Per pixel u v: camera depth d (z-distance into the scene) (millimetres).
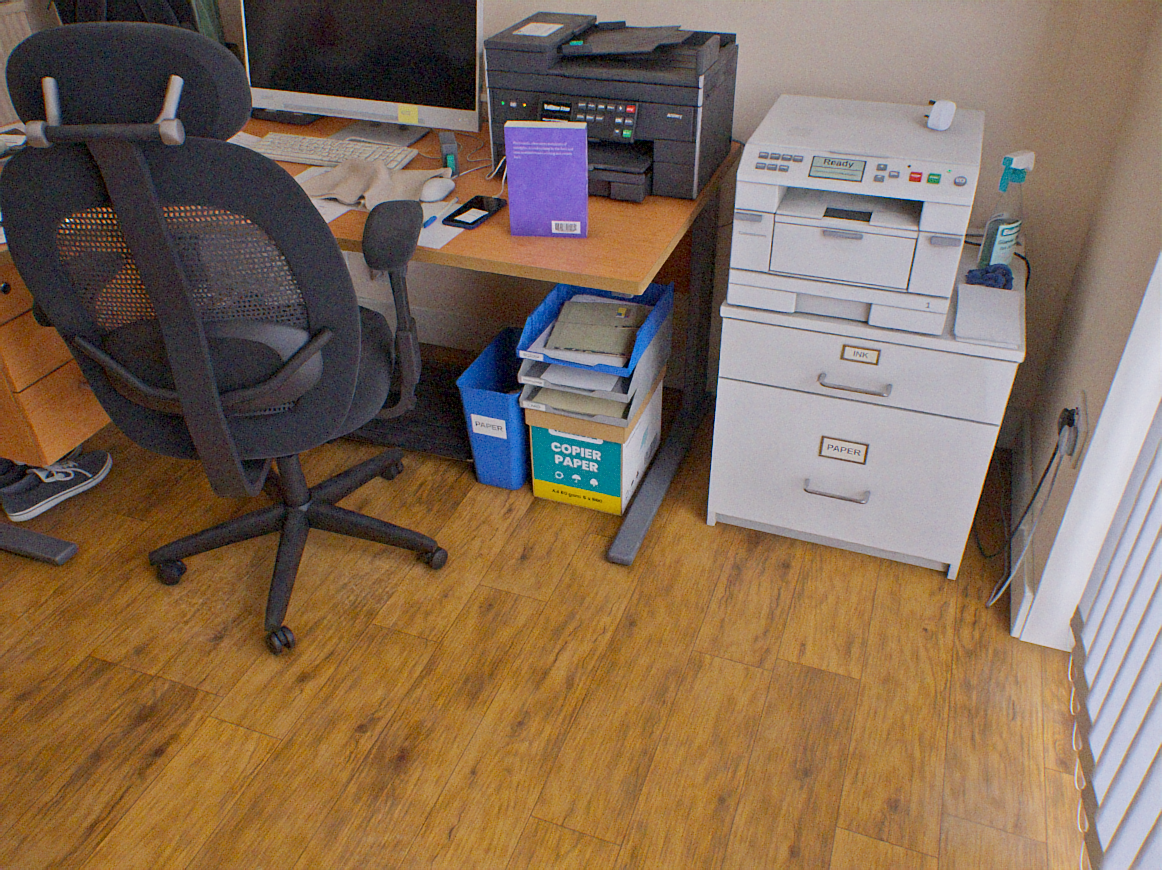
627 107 1894
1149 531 1467
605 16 2263
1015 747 1744
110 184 1337
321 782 1700
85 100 1337
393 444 2463
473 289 2833
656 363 2254
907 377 1852
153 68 1318
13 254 1485
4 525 2238
